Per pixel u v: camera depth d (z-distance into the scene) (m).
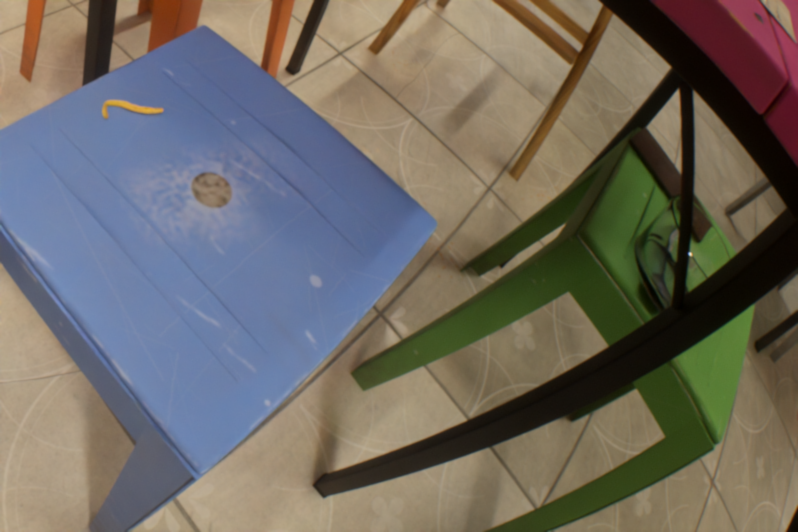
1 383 0.763
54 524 0.640
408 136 1.023
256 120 0.464
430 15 1.285
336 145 0.444
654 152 0.413
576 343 0.703
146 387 0.330
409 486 0.618
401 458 0.461
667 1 0.132
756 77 0.098
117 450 0.698
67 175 0.433
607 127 1.025
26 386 0.760
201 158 0.440
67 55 1.182
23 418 0.731
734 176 0.881
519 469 0.595
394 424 0.680
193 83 0.492
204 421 0.314
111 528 0.536
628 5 0.172
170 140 0.452
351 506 0.616
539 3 1.018
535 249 0.834
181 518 0.635
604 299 0.354
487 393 0.683
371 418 0.691
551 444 0.605
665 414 0.280
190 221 0.404
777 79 0.087
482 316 0.504
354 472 0.547
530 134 1.019
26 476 0.681
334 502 0.623
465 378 0.705
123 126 0.463
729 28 0.106
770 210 0.776
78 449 0.702
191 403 0.322
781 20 0.109
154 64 0.509
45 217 0.410
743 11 0.106
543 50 1.211
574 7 1.369
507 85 1.118
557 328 0.728
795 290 0.585
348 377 0.734
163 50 0.521
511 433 0.322
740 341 0.256
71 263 0.386
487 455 0.622
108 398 0.372
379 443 0.666
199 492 0.655
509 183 0.935
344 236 0.388
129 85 0.492
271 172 0.429
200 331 0.350
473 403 0.678
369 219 0.396
